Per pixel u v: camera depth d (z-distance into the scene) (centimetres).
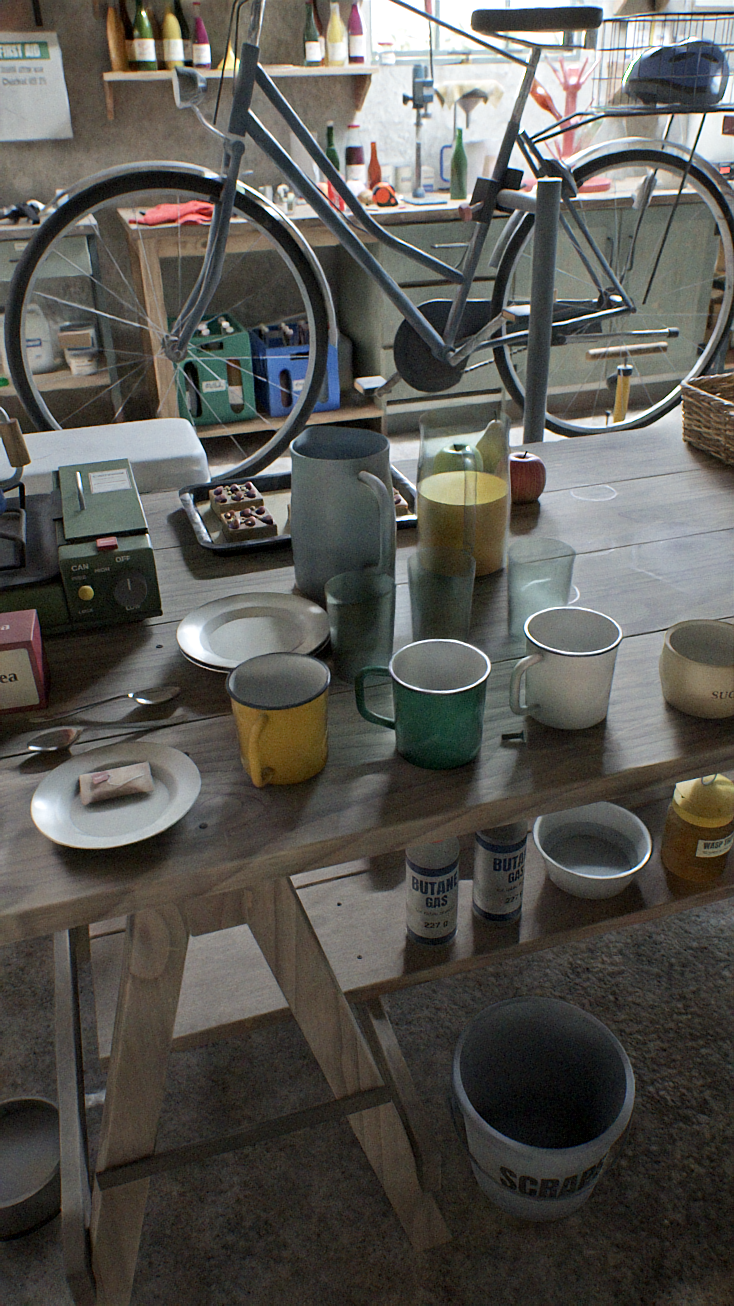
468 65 389.0
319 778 79.6
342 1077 97.7
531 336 201.0
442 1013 149.7
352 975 123.9
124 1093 89.0
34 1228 122.3
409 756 80.3
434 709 76.4
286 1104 137.0
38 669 87.4
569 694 82.2
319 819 75.1
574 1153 110.2
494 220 358.2
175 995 84.8
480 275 366.8
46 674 91.6
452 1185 126.4
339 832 73.8
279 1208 124.4
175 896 71.1
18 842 73.7
